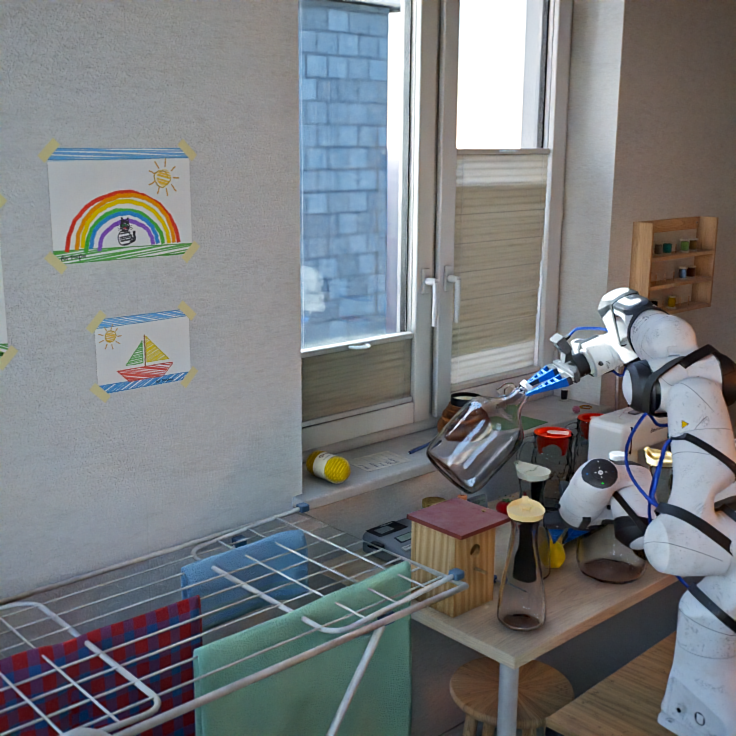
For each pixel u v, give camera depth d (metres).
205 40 1.936
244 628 2.261
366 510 2.467
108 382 1.917
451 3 2.582
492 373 3.003
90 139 1.810
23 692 1.599
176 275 1.982
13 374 1.786
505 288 2.961
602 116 2.941
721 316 3.536
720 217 3.412
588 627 2.102
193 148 1.959
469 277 2.844
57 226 1.794
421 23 2.524
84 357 1.876
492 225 2.863
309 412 2.503
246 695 1.692
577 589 2.231
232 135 2.015
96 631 1.676
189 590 1.916
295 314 2.207
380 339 2.621
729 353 3.624
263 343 2.160
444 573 2.093
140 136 1.877
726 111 3.319
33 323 1.796
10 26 1.679
